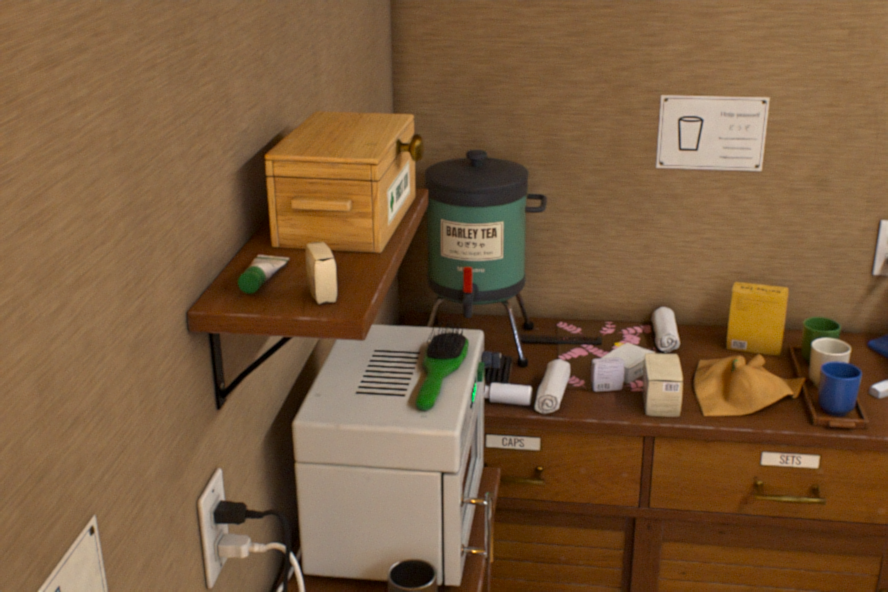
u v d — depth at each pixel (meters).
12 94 0.786
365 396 1.471
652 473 2.033
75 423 0.908
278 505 1.540
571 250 2.345
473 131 2.270
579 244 2.337
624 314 2.387
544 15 2.157
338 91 1.783
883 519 2.004
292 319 1.131
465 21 2.183
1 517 0.798
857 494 1.991
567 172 2.278
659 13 2.125
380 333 1.651
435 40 2.206
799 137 2.183
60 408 0.881
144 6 1.007
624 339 2.293
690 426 1.971
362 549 1.476
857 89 2.131
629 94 2.196
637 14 2.132
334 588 1.501
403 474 1.419
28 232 0.818
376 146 1.296
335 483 1.439
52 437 0.870
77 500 0.919
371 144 1.304
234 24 1.258
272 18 1.404
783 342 2.278
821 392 1.981
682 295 2.351
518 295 2.298
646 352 2.162
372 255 1.287
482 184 2.054
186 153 1.128
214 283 1.214
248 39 1.311
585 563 2.171
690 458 2.009
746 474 2.006
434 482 1.417
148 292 1.047
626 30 2.147
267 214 1.422
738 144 2.204
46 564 0.870
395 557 1.473
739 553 2.088
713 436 1.971
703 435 1.973
